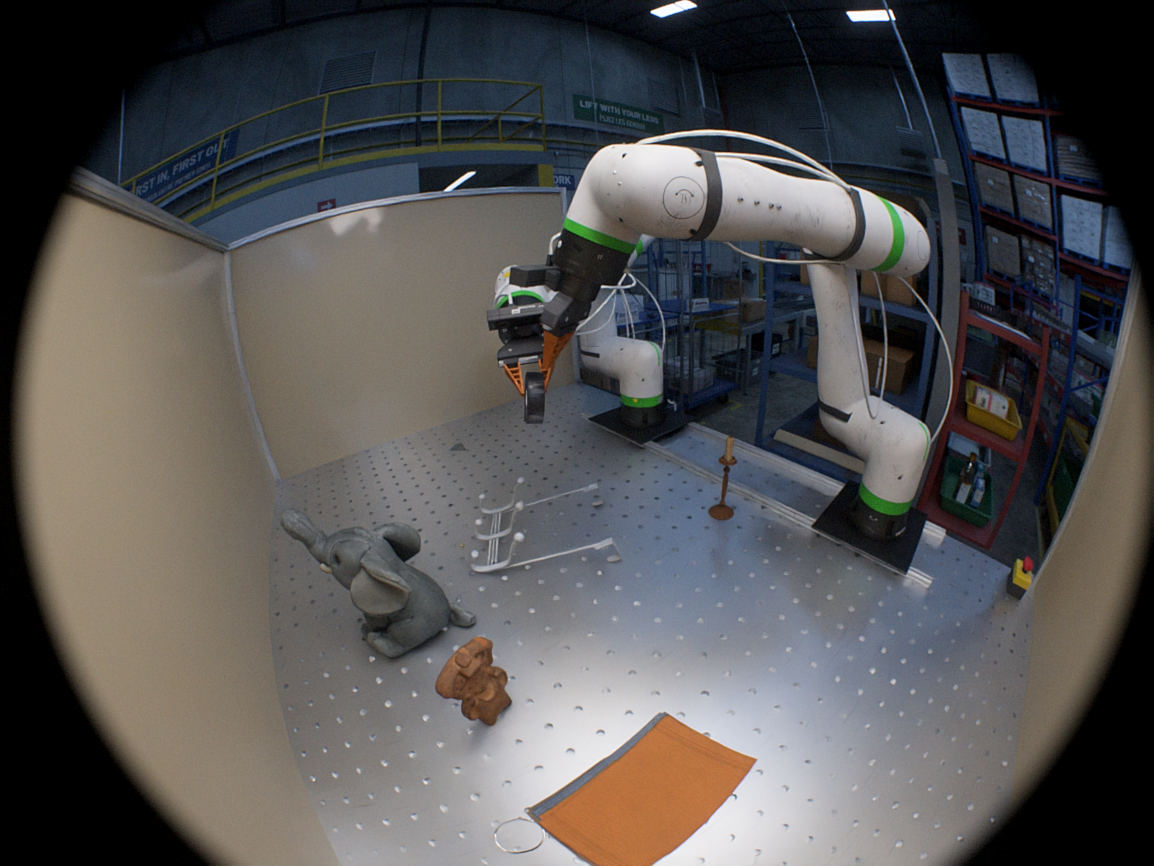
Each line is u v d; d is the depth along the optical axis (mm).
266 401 989
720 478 940
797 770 305
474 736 414
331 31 2935
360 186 2917
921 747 227
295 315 977
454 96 5724
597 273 483
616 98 7804
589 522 860
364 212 1000
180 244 361
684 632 573
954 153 4305
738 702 438
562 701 475
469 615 600
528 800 323
